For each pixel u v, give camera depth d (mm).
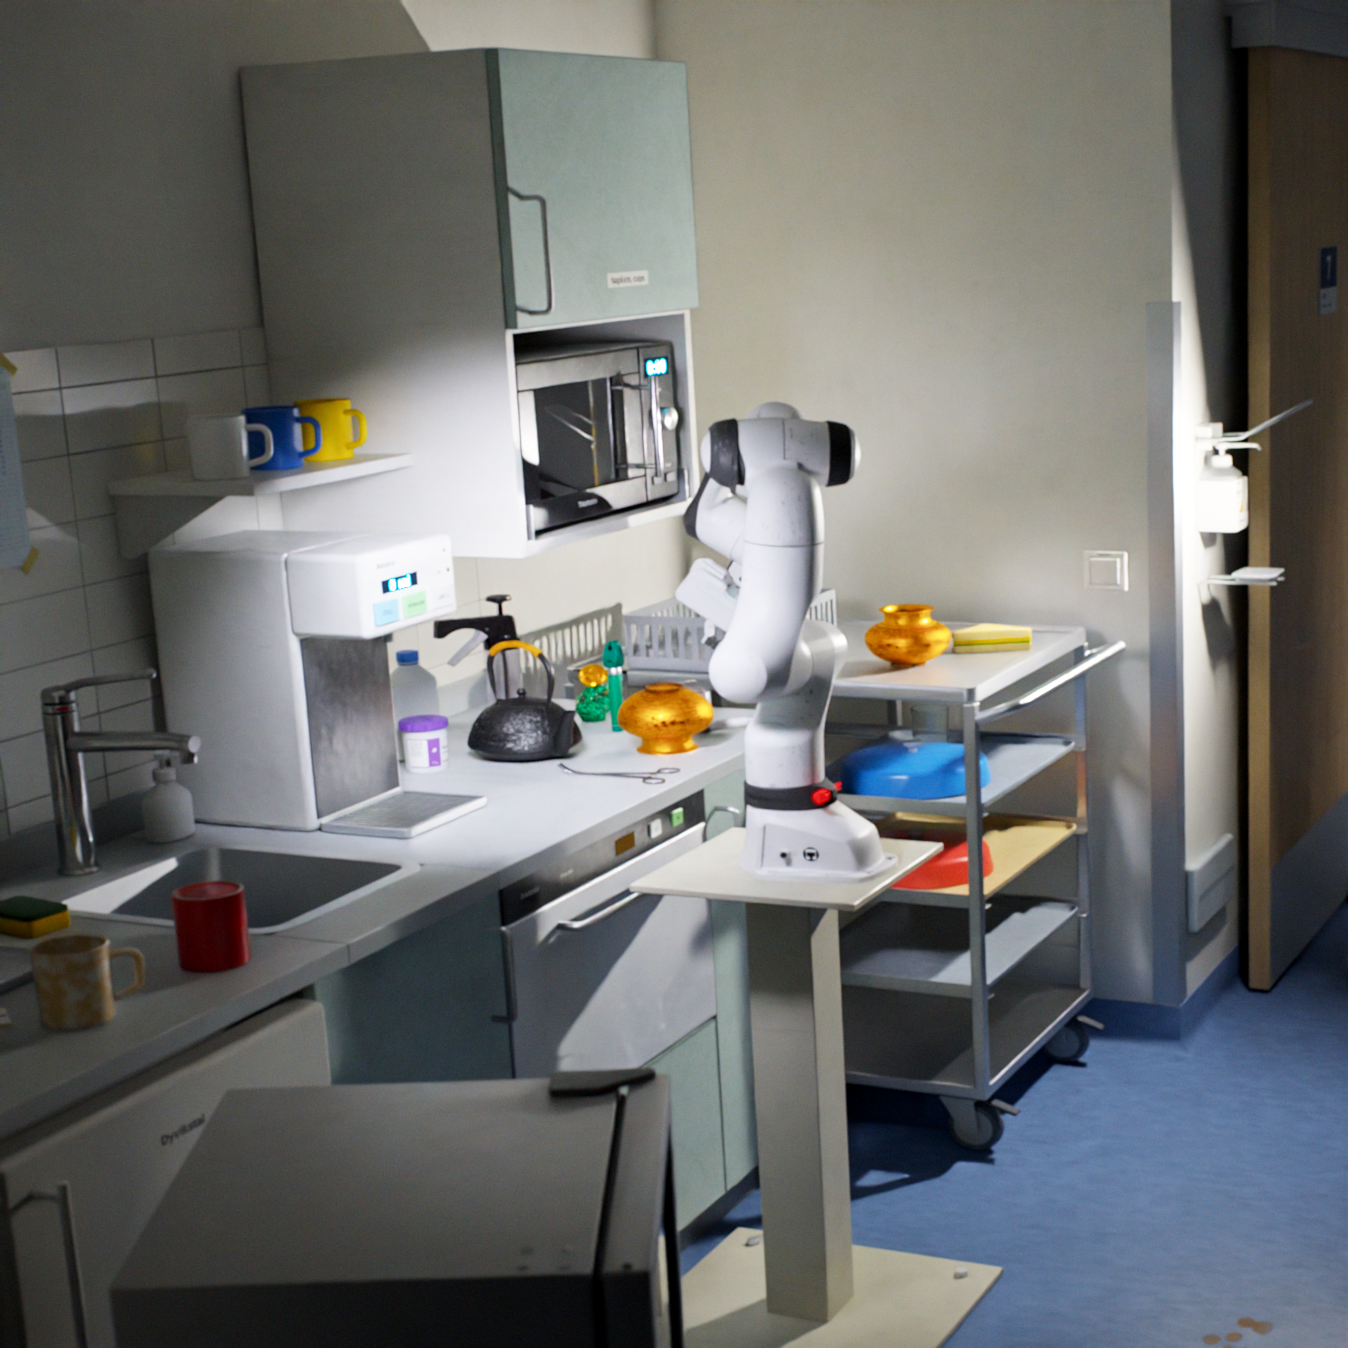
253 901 3342
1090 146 4406
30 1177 2410
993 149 4486
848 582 4824
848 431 3424
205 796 3473
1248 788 5119
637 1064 3603
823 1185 3582
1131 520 4540
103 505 3374
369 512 3667
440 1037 3119
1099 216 4429
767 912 3506
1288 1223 3937
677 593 3994
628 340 4037
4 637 3216
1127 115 4364
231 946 2788
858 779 4272
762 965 3531
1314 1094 4492
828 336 4717
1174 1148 4267
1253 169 4672
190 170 3504
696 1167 3808
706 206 4763
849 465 3418
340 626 3298
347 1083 2938
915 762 4274
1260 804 4969
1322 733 5358
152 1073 2616
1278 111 4689
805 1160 3580
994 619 4707
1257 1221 3950
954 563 4716
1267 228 4687
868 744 4630
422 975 3072
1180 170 4401
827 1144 3587
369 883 3250
